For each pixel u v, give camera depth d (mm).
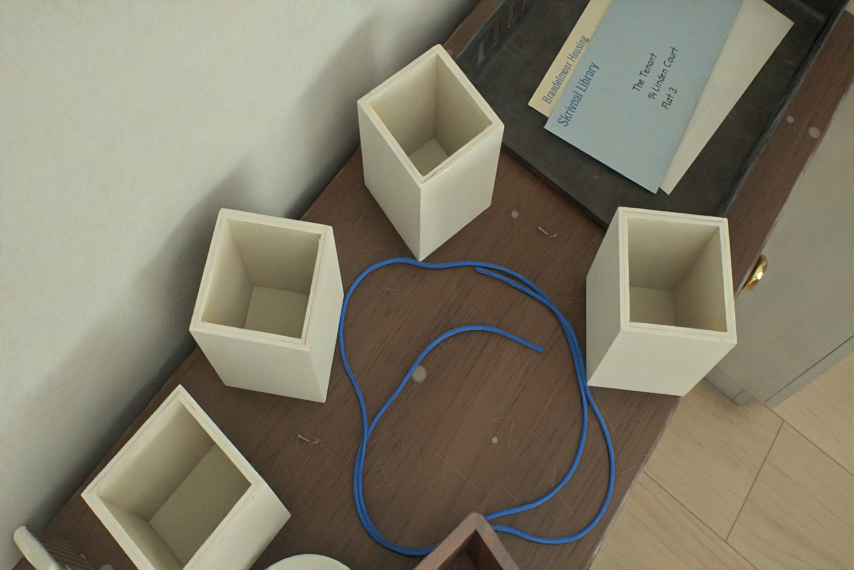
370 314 580
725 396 1402
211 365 561
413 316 580
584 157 633
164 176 454
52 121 358
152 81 403
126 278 475
